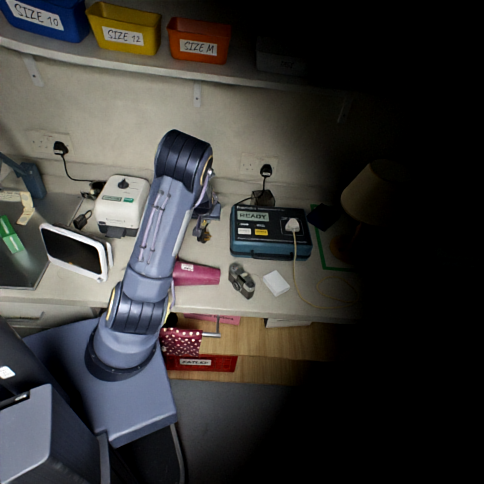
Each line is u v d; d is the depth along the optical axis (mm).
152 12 908
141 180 1196
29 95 1155
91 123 1221
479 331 1436
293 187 1393
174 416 759
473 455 1690
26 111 1196
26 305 1069
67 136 1239
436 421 1755
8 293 989
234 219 1180
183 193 596
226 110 1175
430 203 1479
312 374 1735
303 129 1224
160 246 627
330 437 1639
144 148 1293
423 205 1488
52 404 452
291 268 1171
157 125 1221
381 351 1621
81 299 1000
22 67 1094
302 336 1528
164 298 702
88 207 1267
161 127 1227
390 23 984
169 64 867
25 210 1198
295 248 1113
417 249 1340
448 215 1530
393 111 1171
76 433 544
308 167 1345
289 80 885
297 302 1076
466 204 1481
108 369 747
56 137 1243
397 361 1705
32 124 1231
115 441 714
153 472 1268
